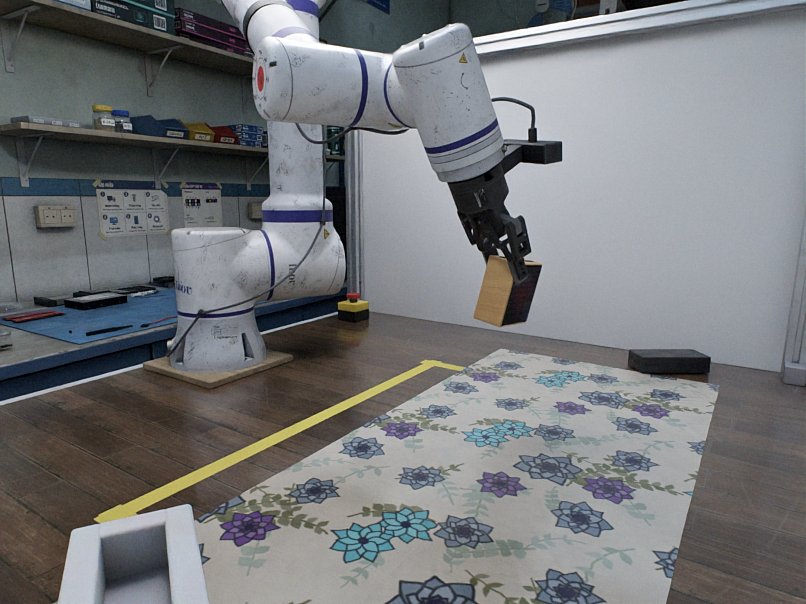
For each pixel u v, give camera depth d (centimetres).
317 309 202.8
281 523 61.3
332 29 304.4
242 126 232.9
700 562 55.1
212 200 246.3
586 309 135.7
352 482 70.2
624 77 122.5
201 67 234.0
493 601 49.6
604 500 66.0
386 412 93.2
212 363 109.1
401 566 54.2
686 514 63.1
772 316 114.2
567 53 128.5
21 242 181.4
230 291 110.0
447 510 63.9
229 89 248.0
